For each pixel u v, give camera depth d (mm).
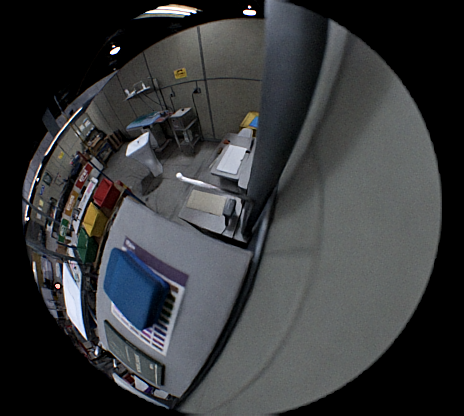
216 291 199
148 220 260
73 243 924
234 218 955
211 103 1613
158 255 227
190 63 898
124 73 735
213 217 963
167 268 215
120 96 1326
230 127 2015
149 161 1817
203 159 2280
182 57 772
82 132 1764
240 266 218
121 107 1690
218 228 927
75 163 1815
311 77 57
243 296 225
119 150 2883
